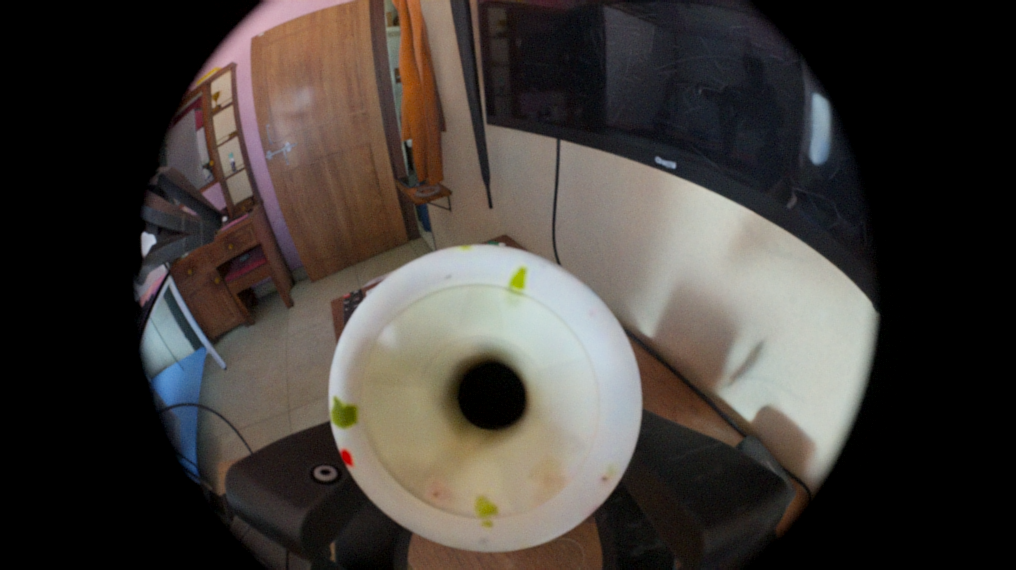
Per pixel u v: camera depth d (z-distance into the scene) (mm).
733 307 301
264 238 1567
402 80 758
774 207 164
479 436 54
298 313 1782
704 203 294
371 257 2278
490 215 829
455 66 663
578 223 520
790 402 234
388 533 51
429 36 715
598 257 507
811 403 201
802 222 144
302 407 1205
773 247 230
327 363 1440
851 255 103
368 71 1525
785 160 139
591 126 305
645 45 195
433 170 917
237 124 1174
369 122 1735
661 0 148
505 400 148
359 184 1926
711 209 289
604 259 495
